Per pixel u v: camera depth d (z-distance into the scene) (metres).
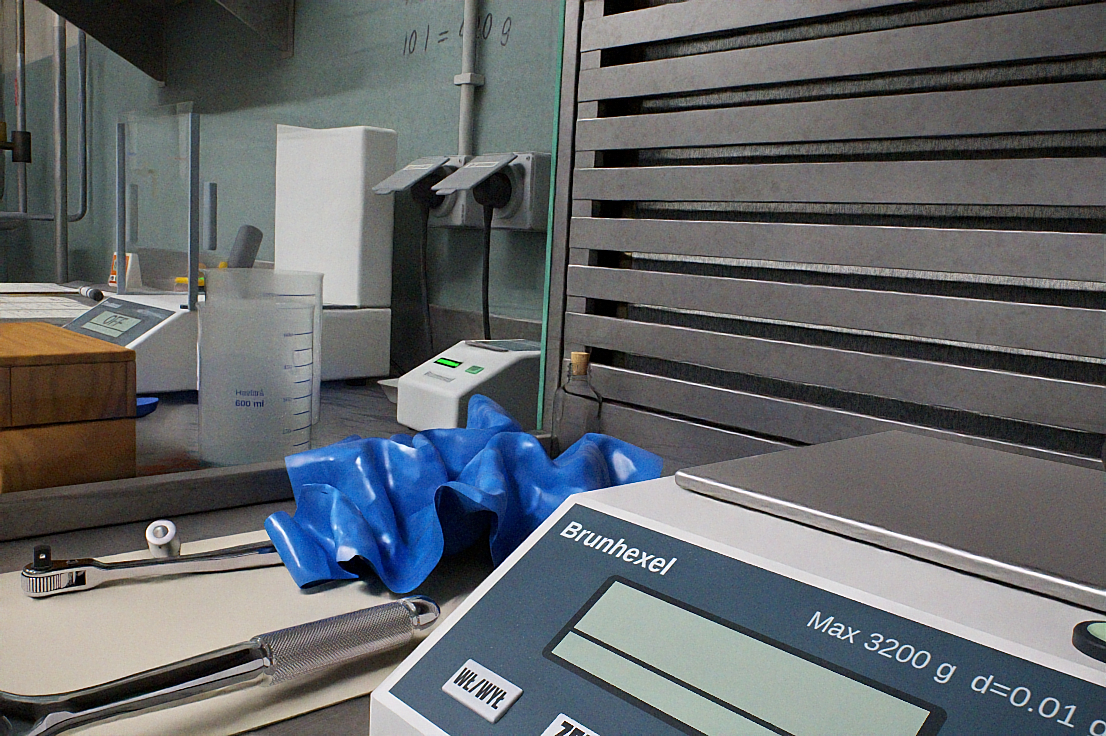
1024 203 0.525
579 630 0.293
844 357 0.614
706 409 0.701
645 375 0.745
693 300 0.705
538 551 0.332
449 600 0.493
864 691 0.238
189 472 0.628
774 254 0.650
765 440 0.664
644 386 0.746
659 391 0.735
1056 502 0.346
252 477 0.640
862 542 0.311
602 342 0.778
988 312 0.543
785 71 0.636
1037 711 0.217
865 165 0.596
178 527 0.589
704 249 0.695
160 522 0.505
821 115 0.617
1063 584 0.261
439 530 0.488
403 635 0.421
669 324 0.780
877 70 0.586
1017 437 0.576
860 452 0.416
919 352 0.621
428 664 0.305
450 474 0.607
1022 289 0.570
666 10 0.710
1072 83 0.503
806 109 0.625
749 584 0.283
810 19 0.625
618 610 0.293
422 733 0.282
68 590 0.472
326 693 0.386
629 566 0.308
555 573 0.319
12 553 0.527
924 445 0.440
